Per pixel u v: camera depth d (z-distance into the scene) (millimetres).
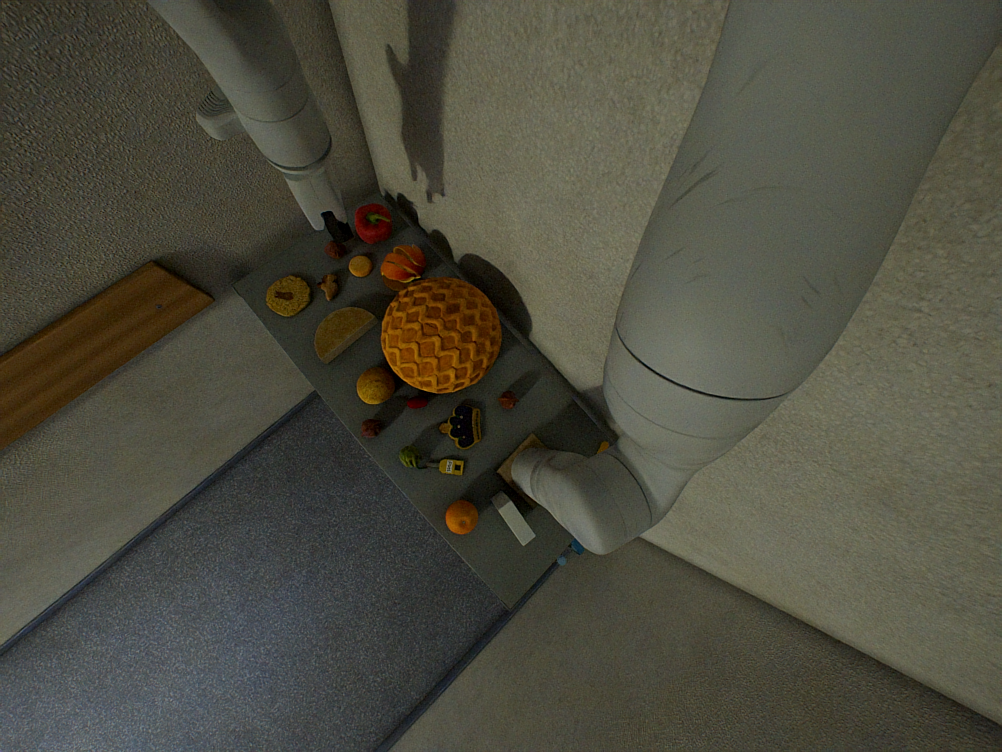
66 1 245
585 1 188
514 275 525
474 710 963
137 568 1125
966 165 123
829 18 71
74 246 380
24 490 595
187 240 485
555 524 581
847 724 409
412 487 558
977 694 320
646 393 139
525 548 564
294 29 375
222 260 561
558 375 676
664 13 165
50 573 873
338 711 1130
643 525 268
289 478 1288
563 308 480
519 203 386
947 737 341
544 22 215
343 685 1153
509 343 644
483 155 372
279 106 224
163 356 620
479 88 303
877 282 174
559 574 1268
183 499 1155
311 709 1118
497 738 817
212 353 721
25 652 1008
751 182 90
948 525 230
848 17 69
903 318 175
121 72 300
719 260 98
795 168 83
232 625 1138
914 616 321
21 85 260
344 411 567
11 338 399
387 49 360
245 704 1087
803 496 341
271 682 1117
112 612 1080
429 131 417
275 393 1097
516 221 417
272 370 973
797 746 428
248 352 820
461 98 331
